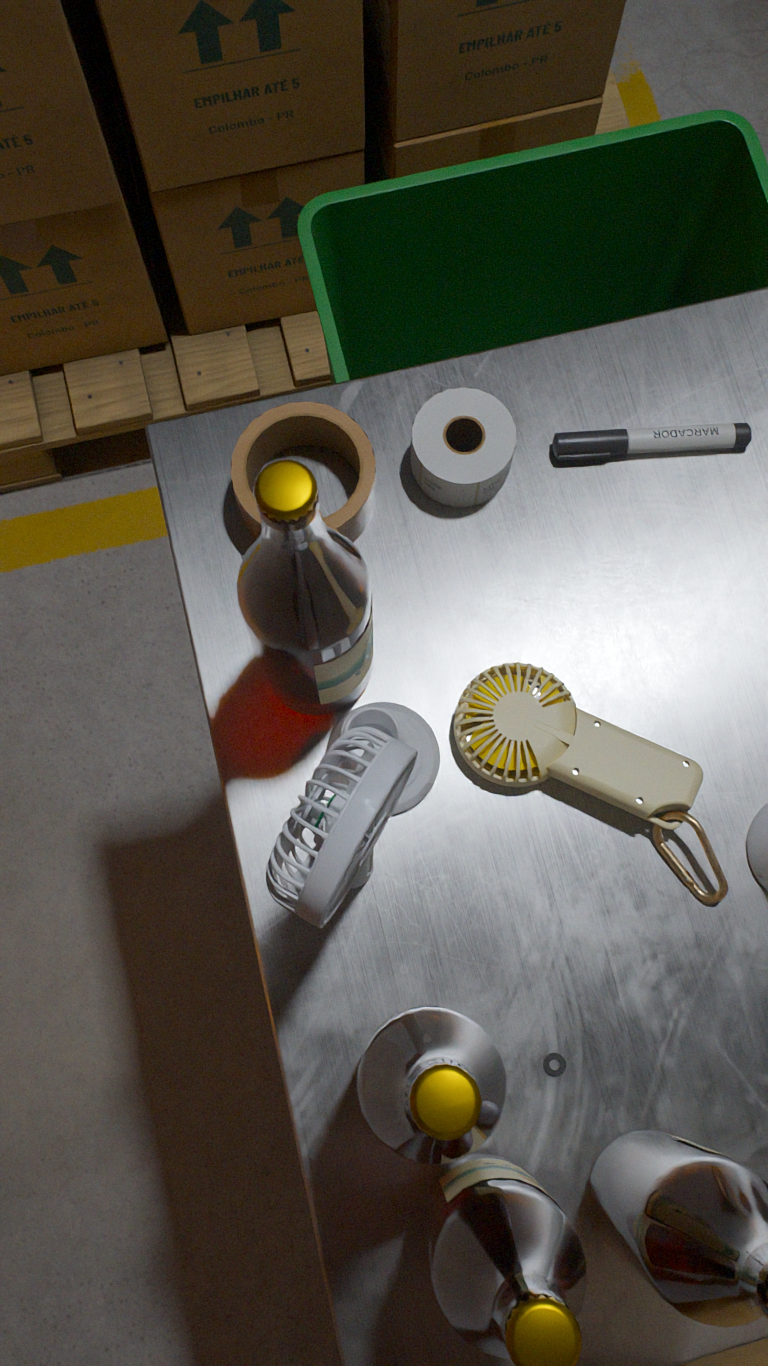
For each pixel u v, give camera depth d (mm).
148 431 882
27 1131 1580
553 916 796
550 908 797
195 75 1257
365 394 888
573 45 1347
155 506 1792
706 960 789
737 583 852
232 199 1452
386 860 805
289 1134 1577
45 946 1637
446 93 1367
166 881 1657
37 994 1621
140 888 1655
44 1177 1566
